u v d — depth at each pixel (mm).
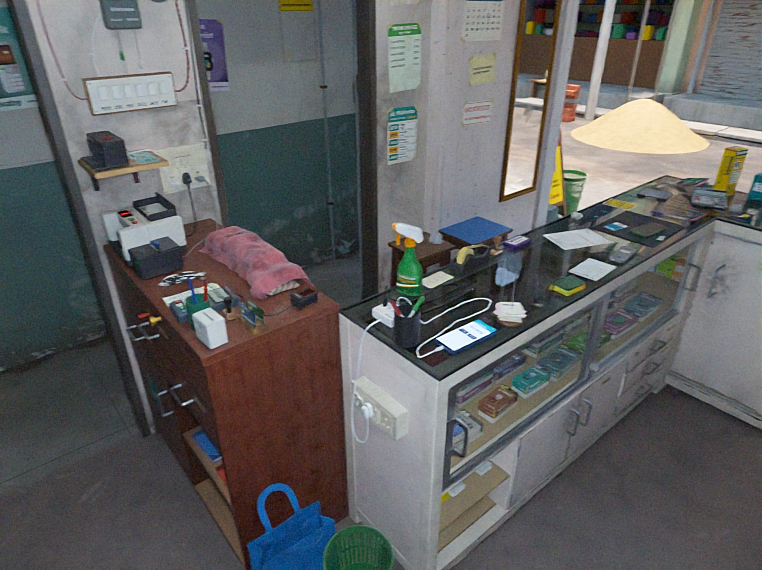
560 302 1604
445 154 2828
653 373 2468
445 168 2868
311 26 3240
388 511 1745
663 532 1945
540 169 3487
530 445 1827
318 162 3637
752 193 2385
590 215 2242
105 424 2462
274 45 3134
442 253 2799
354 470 1851
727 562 1841
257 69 3121
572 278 1688
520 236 2007
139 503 2074
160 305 1566
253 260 1641
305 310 1535
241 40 2999
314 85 3401
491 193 3215
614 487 2125
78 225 1919
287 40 3174
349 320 1546
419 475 1513
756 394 2340
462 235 2941
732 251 2236
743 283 2242
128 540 1932
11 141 2486
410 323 1365
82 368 2839
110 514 2030
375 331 1471
